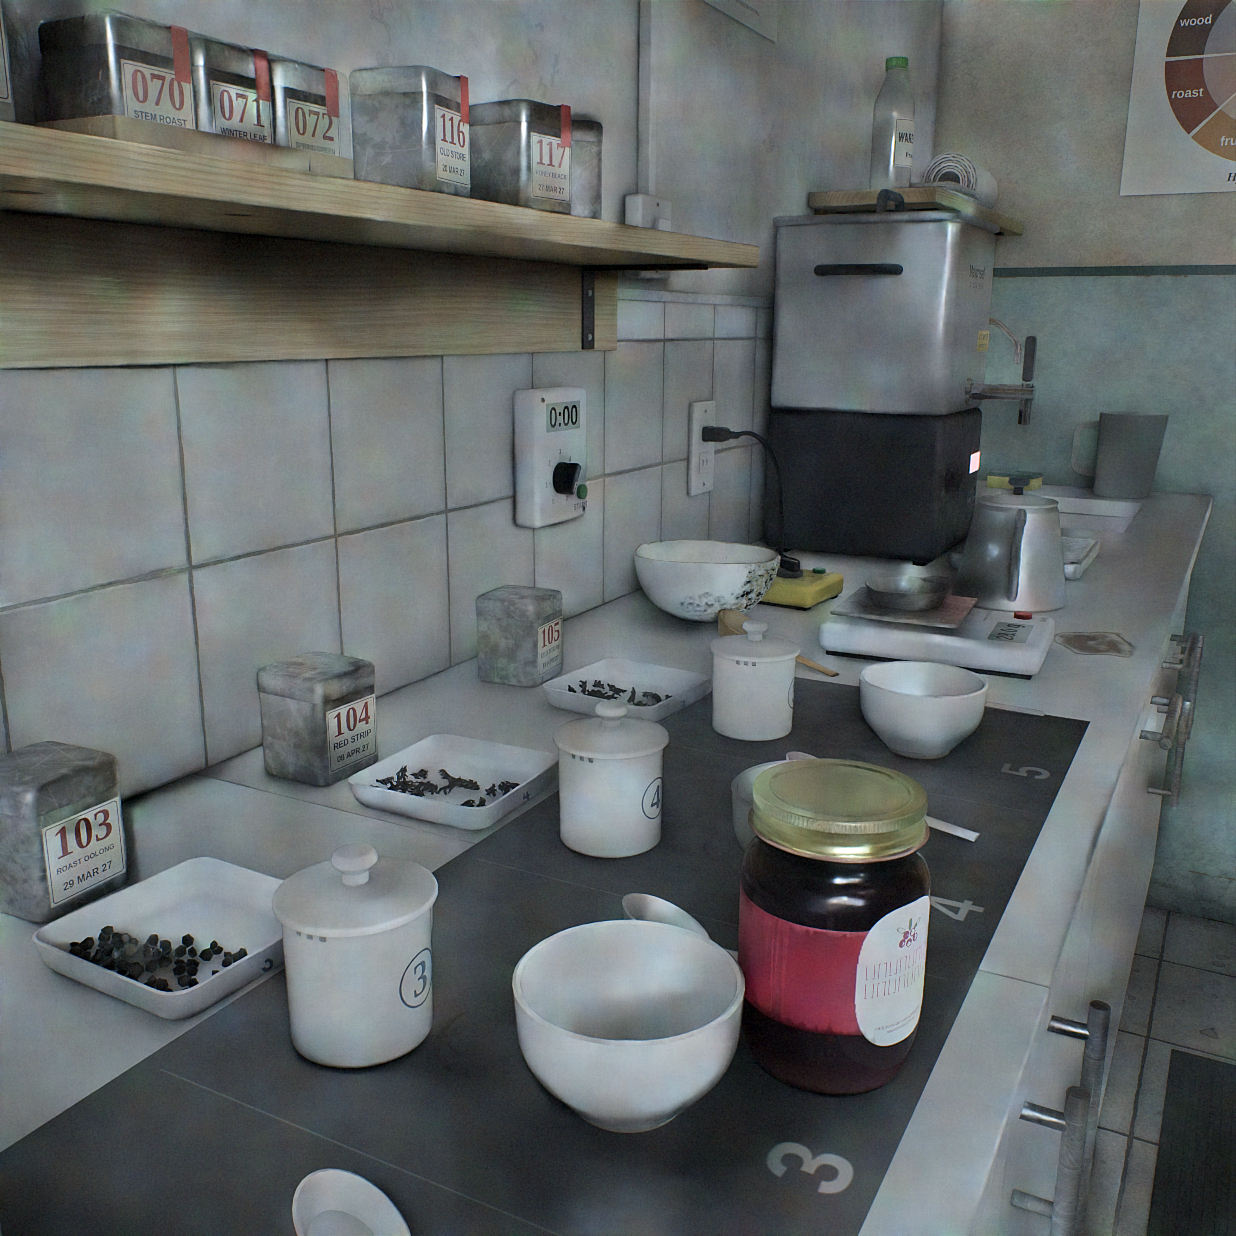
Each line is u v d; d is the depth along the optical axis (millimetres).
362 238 870
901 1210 437
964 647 1109
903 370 1557
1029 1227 893
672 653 1177
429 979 535
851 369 1589
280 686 824
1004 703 1029
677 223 1448
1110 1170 1759
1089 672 1124
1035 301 2413
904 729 872
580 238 927
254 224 753
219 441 835
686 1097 457
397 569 1030
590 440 1303
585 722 742
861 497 1620
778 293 1617
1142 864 1987
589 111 1237
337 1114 487
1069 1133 617
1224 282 2249
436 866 711
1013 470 2442
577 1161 461
